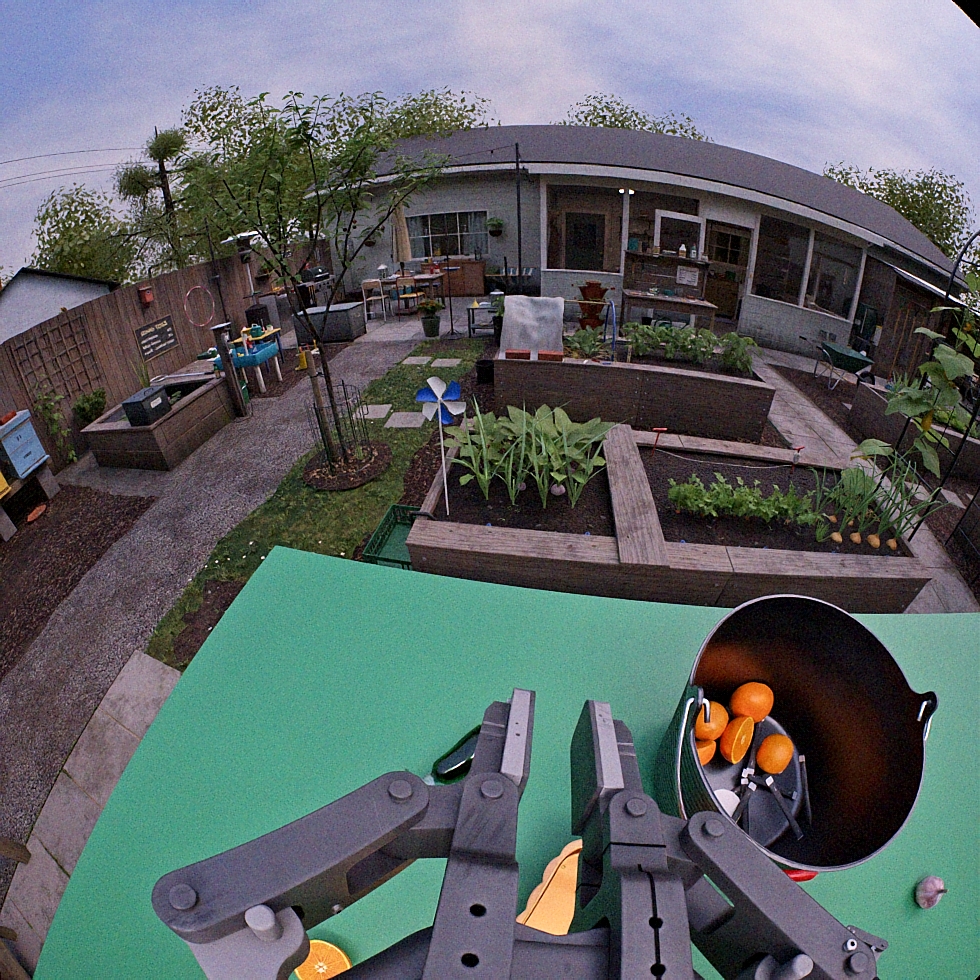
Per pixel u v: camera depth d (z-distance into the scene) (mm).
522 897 326
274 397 4123
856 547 1272
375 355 5047
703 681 448
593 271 5591
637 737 486
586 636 636
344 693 567
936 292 2780
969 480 2306
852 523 1380
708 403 2870
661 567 1254
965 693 343
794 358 5228
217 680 569
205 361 5140
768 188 5641
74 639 1525
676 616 649
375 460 2819
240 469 2896
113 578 1935
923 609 1369
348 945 268
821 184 6403
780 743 380
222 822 378
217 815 385
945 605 1331
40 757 924
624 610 672
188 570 2009
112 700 1286
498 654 620
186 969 181
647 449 1945
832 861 172
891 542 1234
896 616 543
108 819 326
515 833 60
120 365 4000
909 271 5203
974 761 234
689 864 54
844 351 4118
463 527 1485
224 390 3528
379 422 3361
